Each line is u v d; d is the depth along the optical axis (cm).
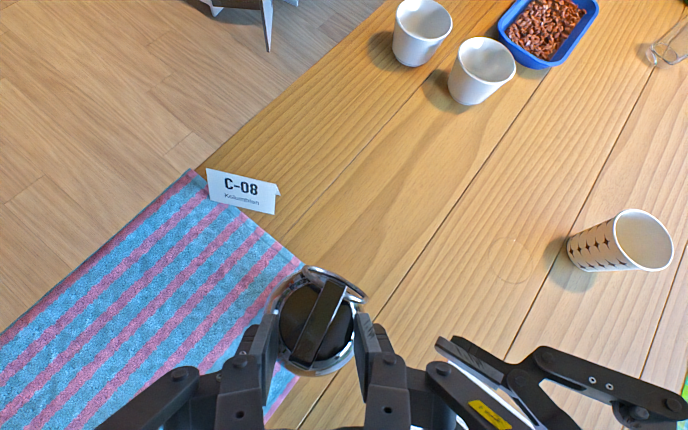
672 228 45.3
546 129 48.9
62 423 30.1
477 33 54.3
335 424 32.8
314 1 183.1
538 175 45.9
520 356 37.1
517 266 40.8
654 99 53.6
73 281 34.0
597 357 38.0
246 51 165.8
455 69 44.8
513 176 45.4
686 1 63.3
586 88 52.8
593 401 36.3
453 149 45.8
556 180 46.0
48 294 33.6
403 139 45.5
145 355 32.7
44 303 33.0
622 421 14.7
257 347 12.2
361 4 186.4
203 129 147.9
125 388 31.5
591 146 48.8
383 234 40.3
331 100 46.4
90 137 140.5
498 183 44.7
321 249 38.8
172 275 35.6
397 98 47.8
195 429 10.1
